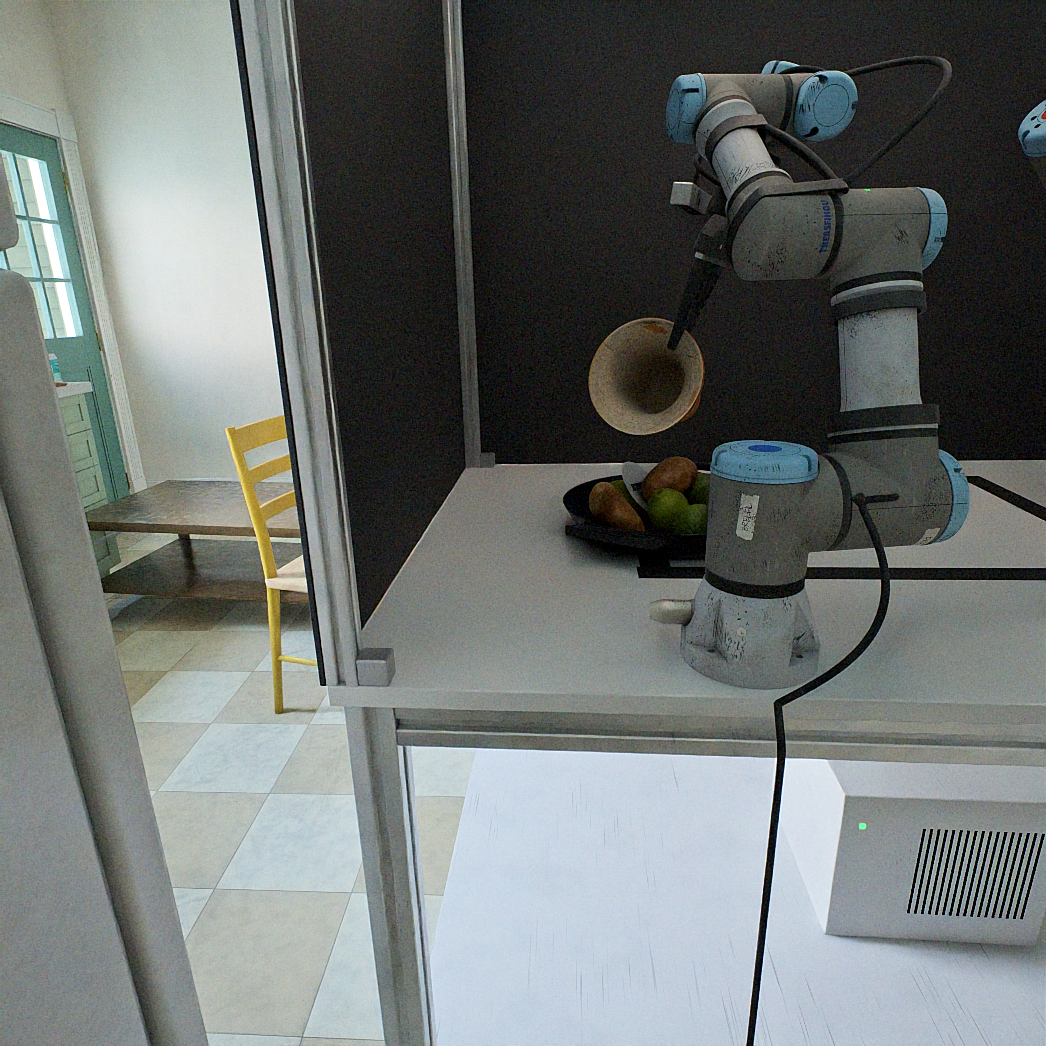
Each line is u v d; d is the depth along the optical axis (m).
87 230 3.732
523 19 1.219
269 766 1.870
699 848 1.242
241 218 3.750
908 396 0.607
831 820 1.037
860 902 1.042
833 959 1.029
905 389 0.606
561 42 1.225
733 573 0.615
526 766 1.473
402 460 0.928
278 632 2.023
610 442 1.440
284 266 0.529
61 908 0.405
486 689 0.632
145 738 2.009
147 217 3.778
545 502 1.196
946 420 1.364
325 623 0.624
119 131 3.652
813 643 0.633
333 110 0.665
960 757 0.618
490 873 1.202
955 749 0.616
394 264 0.887
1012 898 1.014
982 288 1.285
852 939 1.060
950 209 1.250
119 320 3.964
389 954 0.759
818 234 0.591
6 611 0.367
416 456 1.009
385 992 0.777
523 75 1.246
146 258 3.847
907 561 0.892
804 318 1.330
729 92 0.692
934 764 1.044
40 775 0.389
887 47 1.183
